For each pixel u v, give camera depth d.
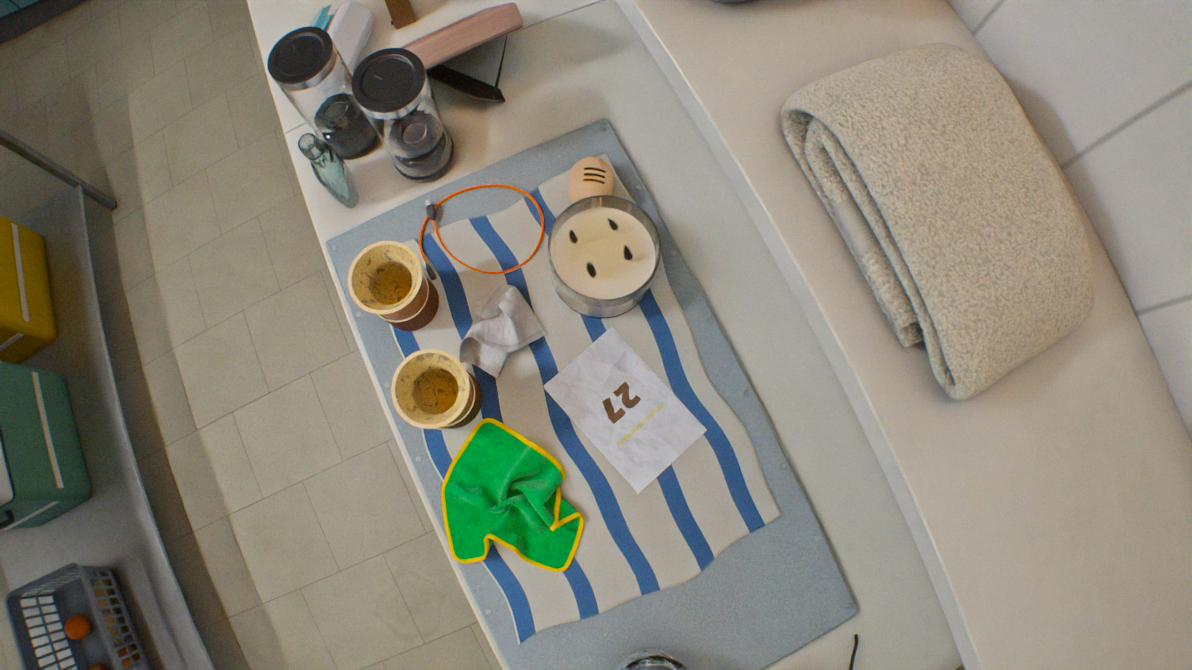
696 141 0.925
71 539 1.420
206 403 1.727
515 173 0.897
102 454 1.473
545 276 0.866
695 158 0.919
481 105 0.932
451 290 0.861
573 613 0.779
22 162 1.893
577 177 0.832
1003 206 0.317
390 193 0.902
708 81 0.381
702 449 0.824
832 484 0.829
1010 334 0.311
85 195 1.862
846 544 0.813
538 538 0.796
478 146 0.918
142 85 1.952
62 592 1.382
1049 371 0.348
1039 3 0.327
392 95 0.691
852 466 0.834
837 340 0.350
